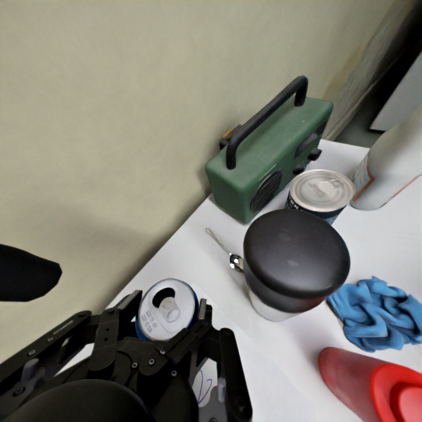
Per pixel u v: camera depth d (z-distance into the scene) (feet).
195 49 1.016
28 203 0.805
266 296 0.516
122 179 1.029
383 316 0.995
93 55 0.745
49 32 0.663
